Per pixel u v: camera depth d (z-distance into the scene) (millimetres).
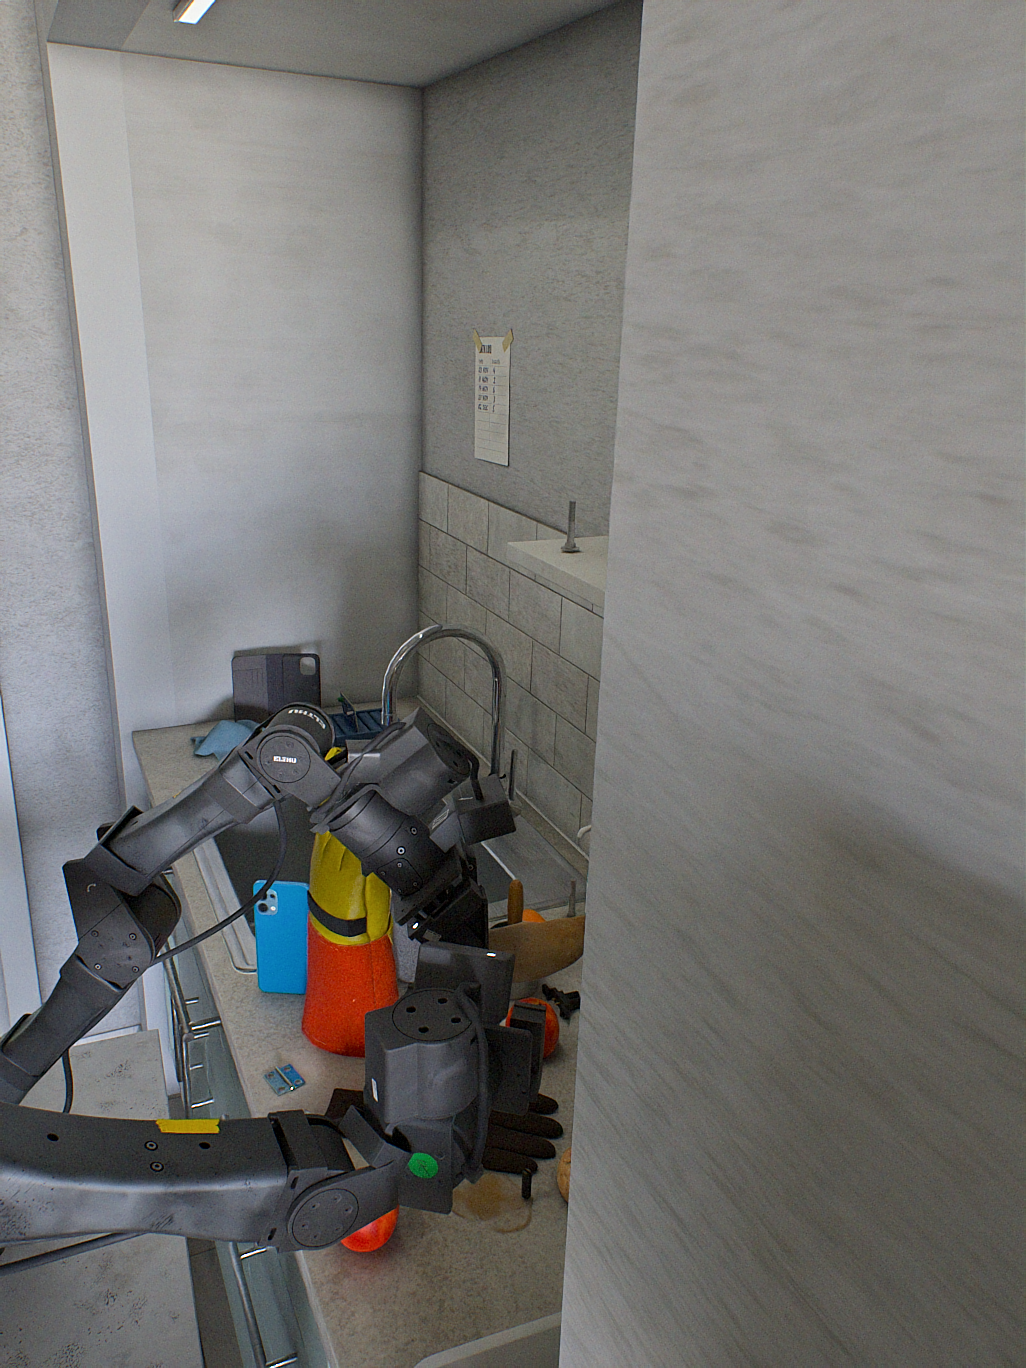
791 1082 250
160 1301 1008
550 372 1691
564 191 1588
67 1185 603
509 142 1730
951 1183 207
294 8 1497
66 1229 611
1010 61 169
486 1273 1001
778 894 246
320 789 911
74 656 2292
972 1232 204
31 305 2057
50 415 2128
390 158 2047
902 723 205
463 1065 702
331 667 2325
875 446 203
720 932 269
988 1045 195
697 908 278
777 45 215
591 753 1693
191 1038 1469
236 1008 1355
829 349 211
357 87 1986
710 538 254
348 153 2014
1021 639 178
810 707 228
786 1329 264
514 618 1902
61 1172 602
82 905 961
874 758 212
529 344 1746
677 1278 310
